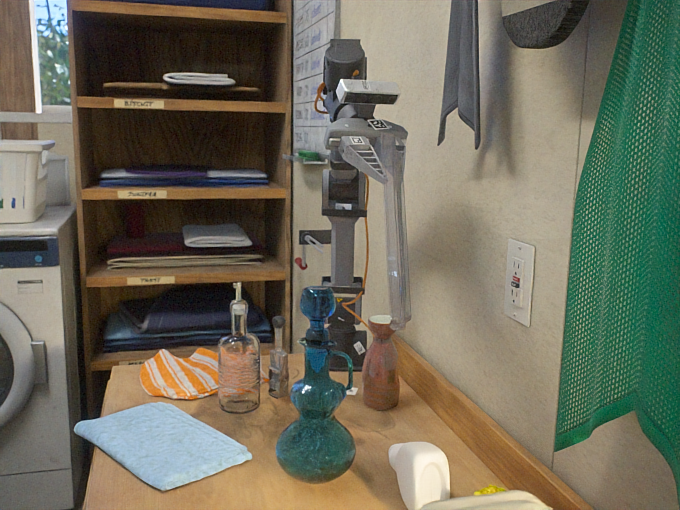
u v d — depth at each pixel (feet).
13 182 7.098
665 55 1.972
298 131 7.866
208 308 8.917
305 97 7.439
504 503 1.383
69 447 7.423
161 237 9.190
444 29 3.914
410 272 4.566
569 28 2.420
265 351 8.793
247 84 9.850
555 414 2.912
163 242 8.873
